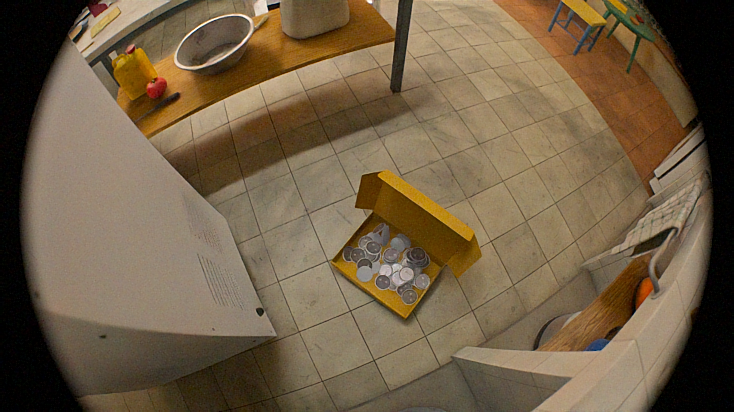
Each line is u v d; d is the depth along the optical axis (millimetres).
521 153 1350
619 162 1363
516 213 1242
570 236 1205
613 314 654
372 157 1324
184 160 1319
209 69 1012
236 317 692
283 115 1402
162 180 611
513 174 1308
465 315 1095
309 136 1358
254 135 1362
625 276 693
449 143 1356
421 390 951
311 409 963
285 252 1175
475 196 1266
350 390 995
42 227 173
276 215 1227
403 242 1147
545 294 1116
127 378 506
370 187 1030
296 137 1357
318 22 1089
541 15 1858
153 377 641
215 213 985
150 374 582
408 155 1329
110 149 391
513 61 1596
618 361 249
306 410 960
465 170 1309
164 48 1664
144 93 1083
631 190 1301
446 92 1466
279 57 1120
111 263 297
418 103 1434
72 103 276
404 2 953
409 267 1118
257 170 1298
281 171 1297
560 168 1329
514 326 1027
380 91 1457
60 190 223
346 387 999
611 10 1337
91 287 233
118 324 255
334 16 1096
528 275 1153
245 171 1296
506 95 1481
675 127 1551
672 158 1045
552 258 1177
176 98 1058
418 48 1586
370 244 1159
